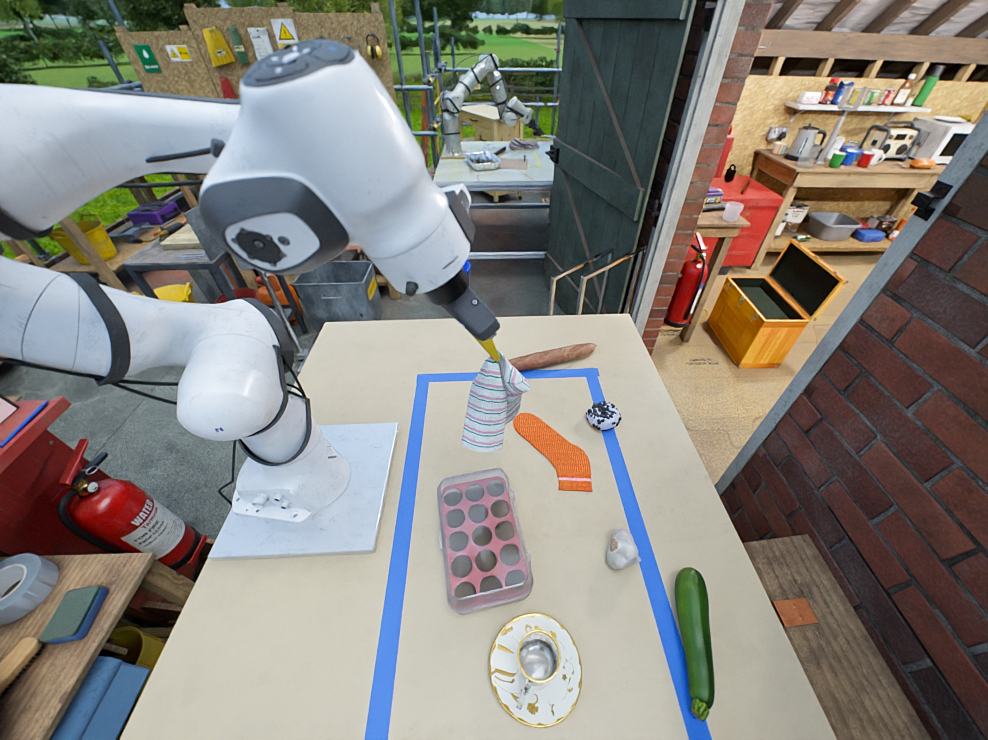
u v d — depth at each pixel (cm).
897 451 72.0
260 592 64.7
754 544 94.5
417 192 28.8
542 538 72.1
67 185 29.7
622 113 171.4
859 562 80.1
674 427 91.9
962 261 61.1
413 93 2686.1
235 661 57.6
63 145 28.6
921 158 296.1
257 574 66.8
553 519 74.8
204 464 186.6
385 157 25.6
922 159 279.5
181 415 45.5
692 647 56.7
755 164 323.7
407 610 63.0
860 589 80.0
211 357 48.5
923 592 68.0
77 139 29.2
